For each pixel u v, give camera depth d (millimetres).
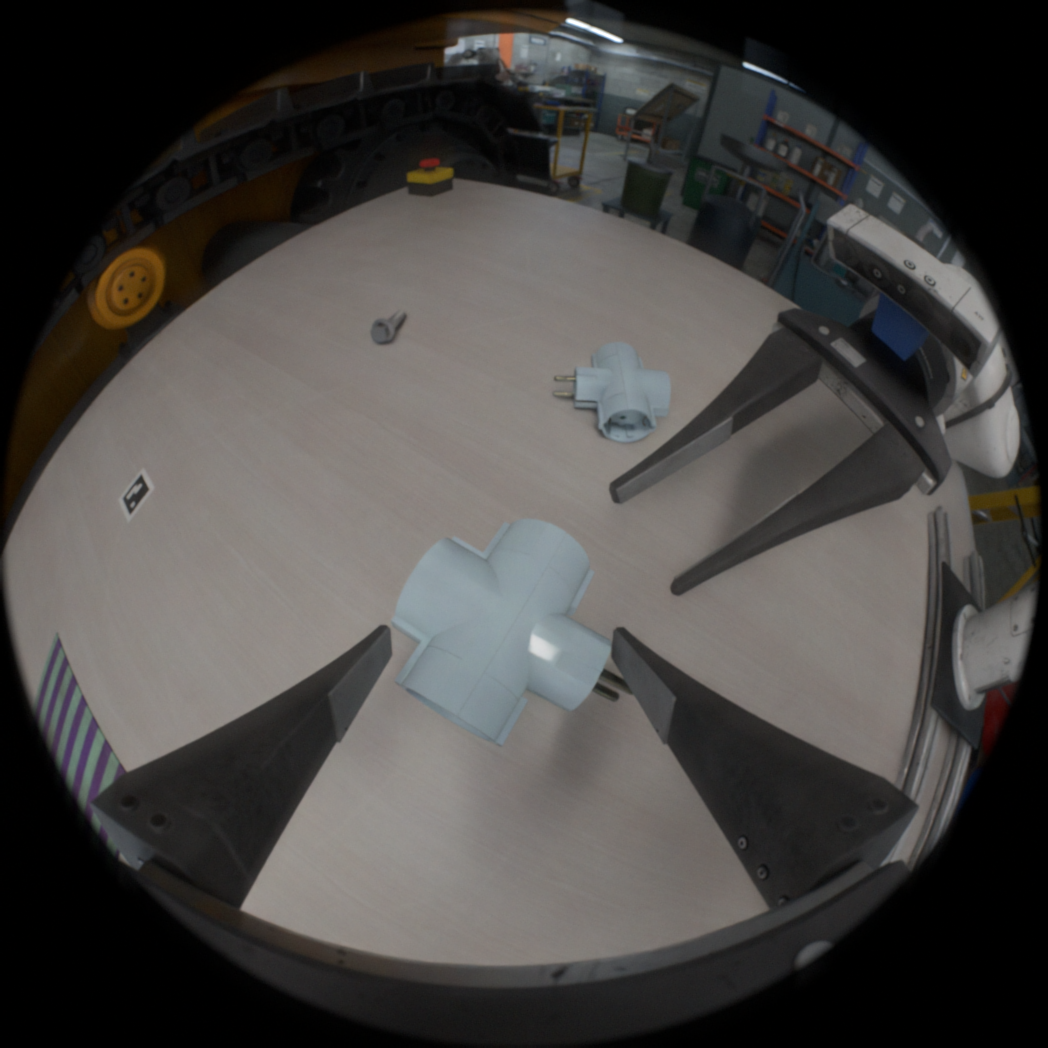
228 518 273
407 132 698
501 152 970
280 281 434
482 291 419
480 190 616
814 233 2532
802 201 1194
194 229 650
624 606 268
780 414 372
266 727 68
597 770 219
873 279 95
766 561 291
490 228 513
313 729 79
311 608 250
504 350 370
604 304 424
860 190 1710
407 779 208
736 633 263
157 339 386
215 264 728
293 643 238
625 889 180
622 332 401
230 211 716
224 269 718
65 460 283
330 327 380
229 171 447
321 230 519
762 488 323
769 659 255
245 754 57
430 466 305
